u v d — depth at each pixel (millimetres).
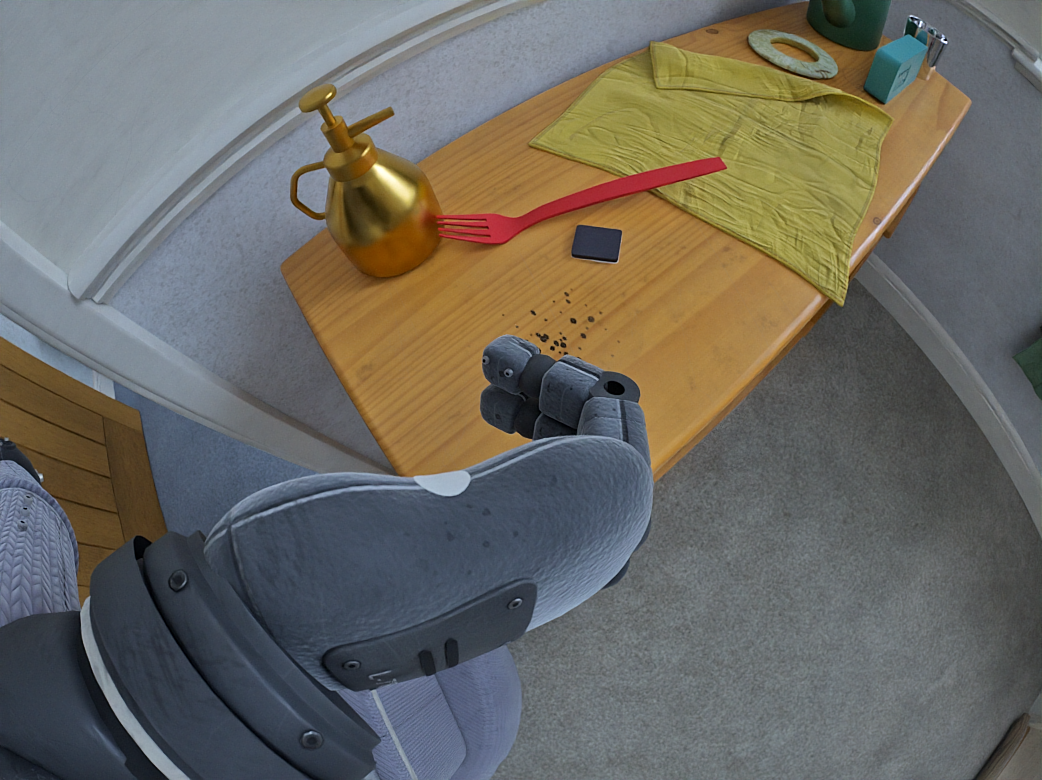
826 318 1067
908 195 276
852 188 279
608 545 86
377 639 63
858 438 945
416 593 65
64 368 1121
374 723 496
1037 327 554
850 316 1057
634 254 283
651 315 267
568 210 290
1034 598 619
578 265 286
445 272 299
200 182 239
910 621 749
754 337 252
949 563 770
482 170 330
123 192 205
